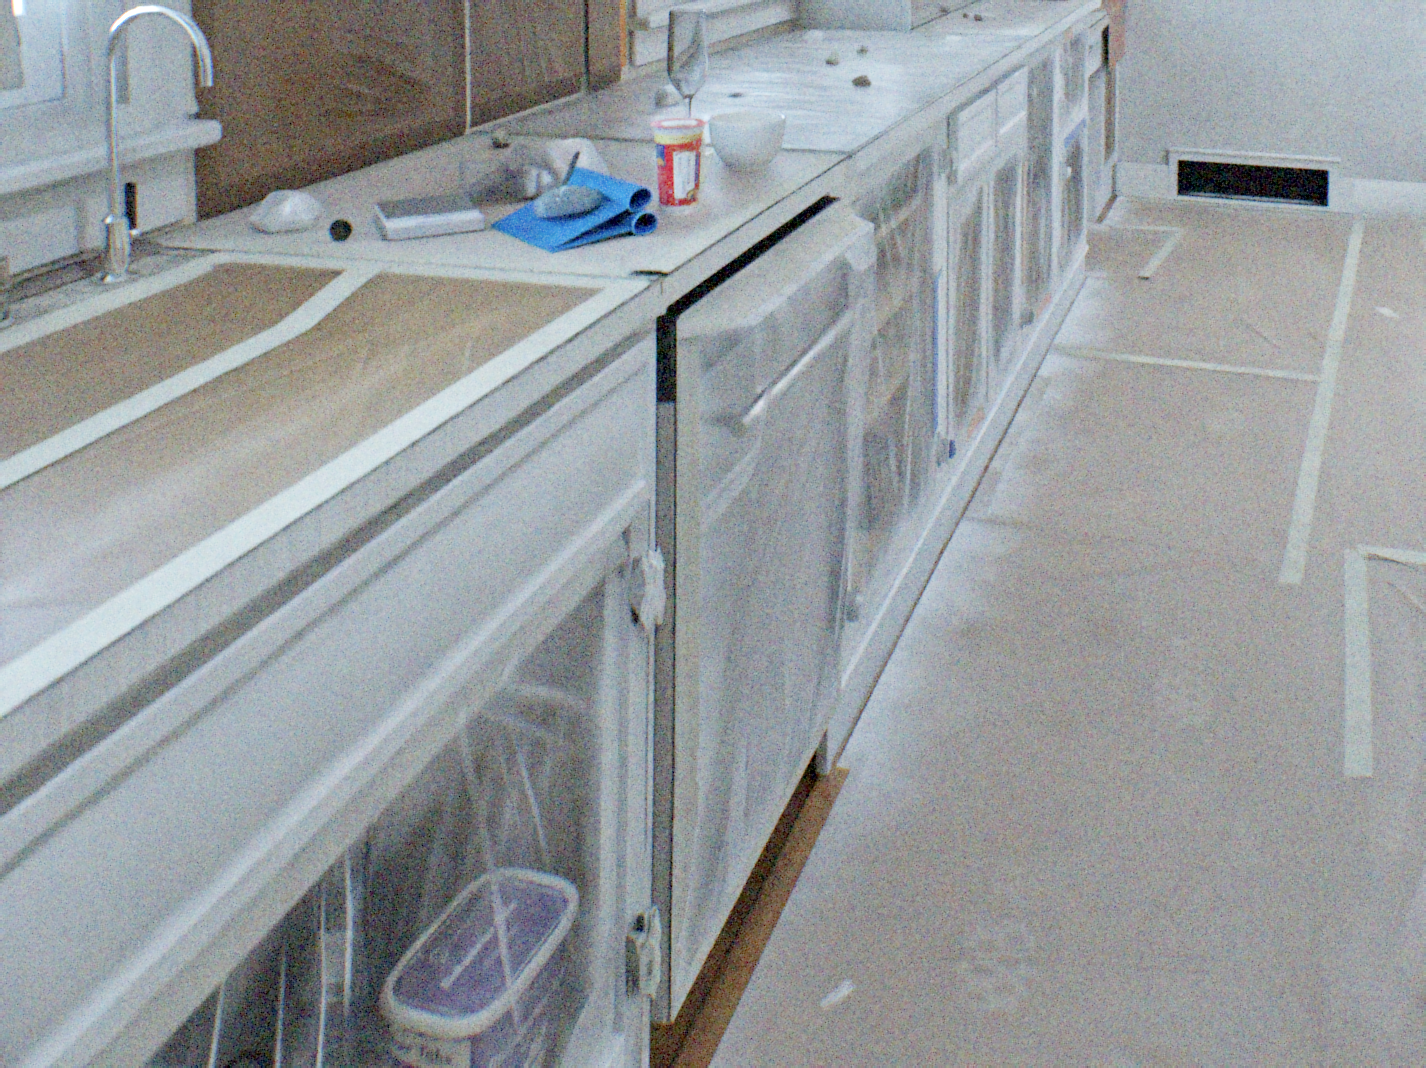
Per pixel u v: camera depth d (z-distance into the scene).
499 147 2.254
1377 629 2.721
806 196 2.000
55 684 0.844
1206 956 1.952
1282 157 5.777
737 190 1.968
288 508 1.039
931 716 2.424
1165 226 5.497
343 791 1.104
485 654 1.276
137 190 1.727
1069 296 4.527
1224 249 5.192
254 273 1.610
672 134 1.819
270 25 1.930
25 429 1.256
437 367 1.304
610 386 1.473
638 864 1.645
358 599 1.112
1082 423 3.609
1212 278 4.838
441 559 1.205
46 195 1.614
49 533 1.070
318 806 1.079
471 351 1.344
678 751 1.675
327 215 1.849
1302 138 5.777
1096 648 2.625
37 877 0.859
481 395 1.237
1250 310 4.511
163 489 1.105
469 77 2.373
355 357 1.403
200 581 0.945
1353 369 4.028
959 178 2.928
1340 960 1.957
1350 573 2.913
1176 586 2.842
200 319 1.516
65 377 1.368
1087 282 4.767
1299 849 2.148
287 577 1.063
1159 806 2.224
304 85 1.977
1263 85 5.798
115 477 1.157
